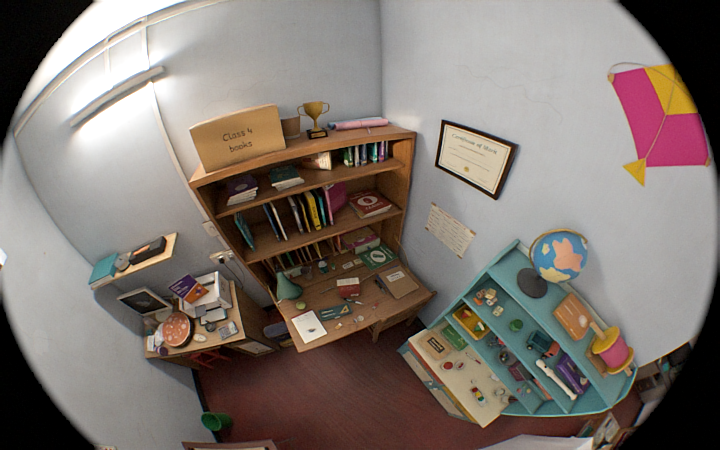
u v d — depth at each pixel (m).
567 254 0.329
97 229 0.575
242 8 0.350
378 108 1.033
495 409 0.594
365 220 1.163
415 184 1.097
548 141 0.395
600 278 0.323
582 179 0.338
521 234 0.611
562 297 0.432
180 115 0.591
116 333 0.587
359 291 1.230
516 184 0.567
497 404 0.618
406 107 0.875
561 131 0.340
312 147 0.710
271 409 1.050
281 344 1.465
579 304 0.360
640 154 0.133
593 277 0.349
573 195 0.382
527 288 0.479
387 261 1.484
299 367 1.421
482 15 0.276
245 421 0.895
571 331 0.318
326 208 1.092
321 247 1.477
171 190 0.784
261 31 0.489
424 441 0.779
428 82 0.677
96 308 0.512
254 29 0.467
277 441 0.777
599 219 0.315
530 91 0.357
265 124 0.614
